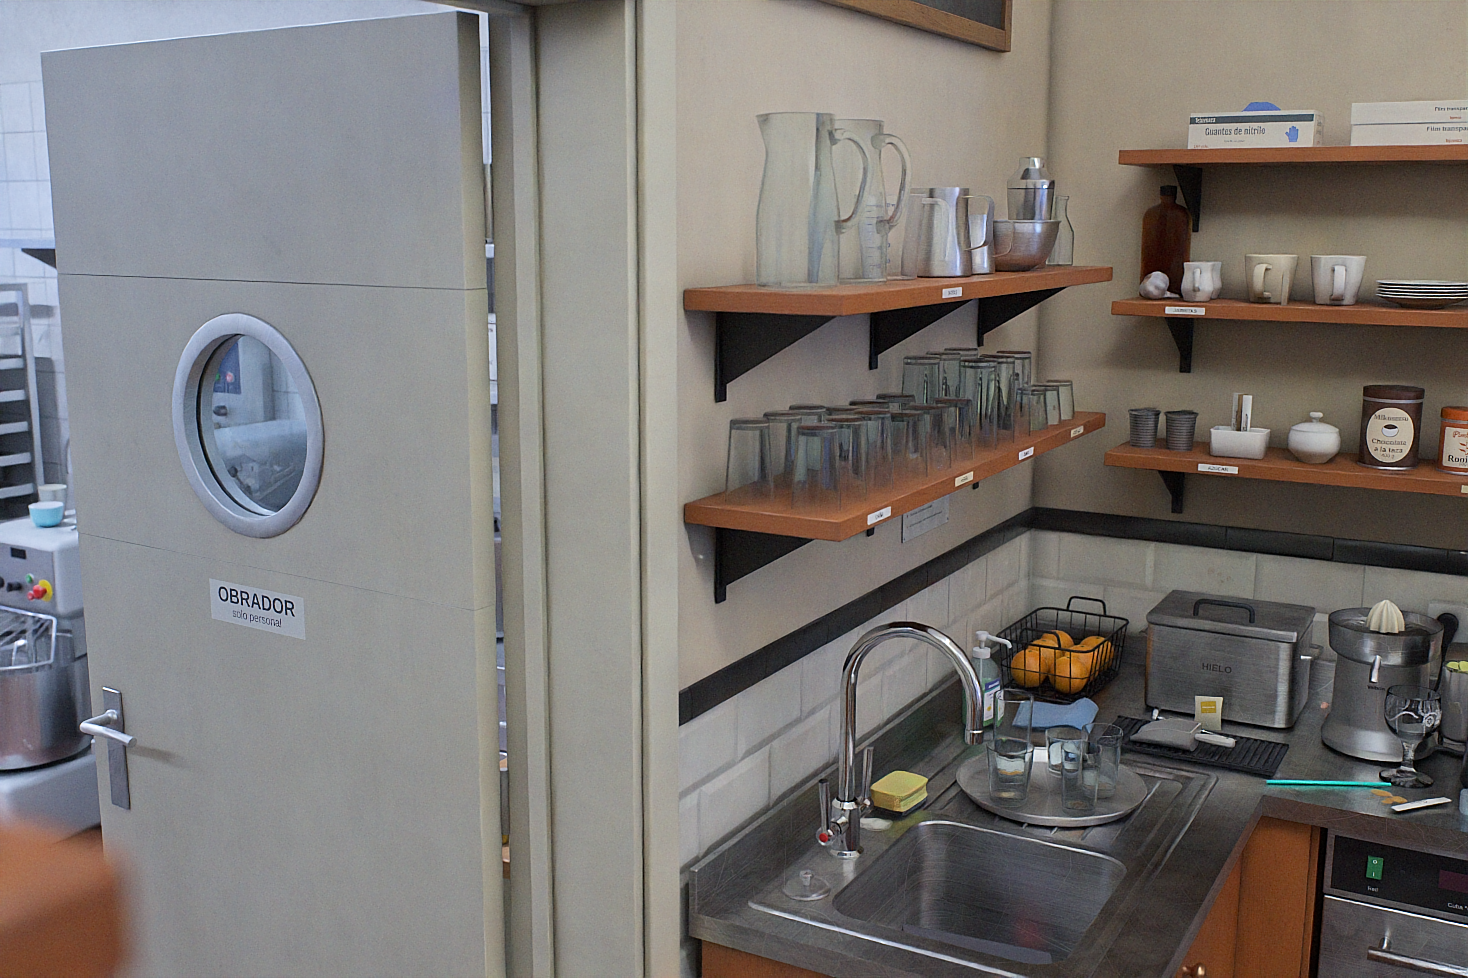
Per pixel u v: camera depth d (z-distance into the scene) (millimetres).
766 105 1951
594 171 1705
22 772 4007
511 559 1858
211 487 2091
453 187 1753
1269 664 2618
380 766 1981
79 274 2181
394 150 1796
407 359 1838
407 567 1894
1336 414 2779
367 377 1881
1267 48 2739
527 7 1699
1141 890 1998
